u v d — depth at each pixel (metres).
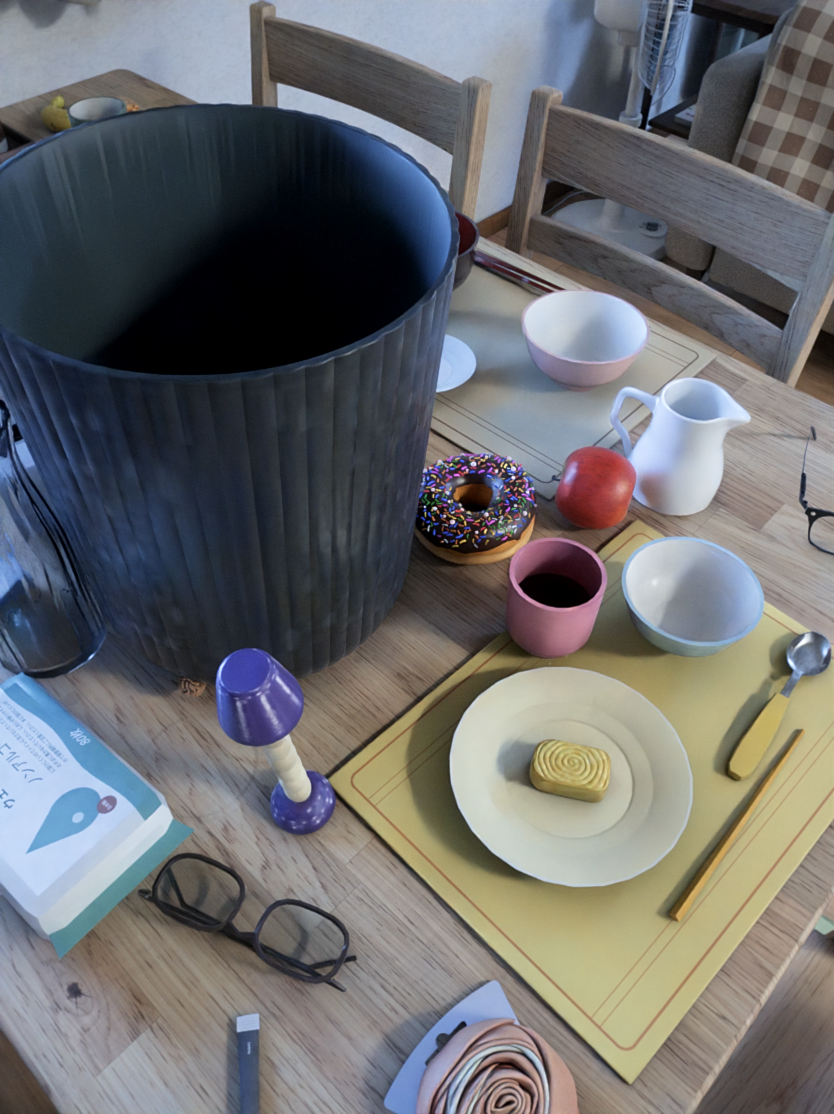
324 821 0.567
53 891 0.492
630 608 0.624
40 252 0.519
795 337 0.982
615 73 2.483
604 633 0.668
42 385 0.399
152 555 0.482
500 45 2.082
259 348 0.663
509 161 2.345
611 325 0.867
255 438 0.410
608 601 0.688
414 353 0.436
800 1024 0.898
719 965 0.513
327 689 0.639
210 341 0.651
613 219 2.376
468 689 0.635
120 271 0.578
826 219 0.906
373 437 0.454
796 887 0.548
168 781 0.591
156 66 1.493
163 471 0.424
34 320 0.528
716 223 1.017
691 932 0.526
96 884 0.507
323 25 1.693
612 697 0.615
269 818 0.575
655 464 0.732
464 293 0.963
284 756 0.508
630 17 1.992
